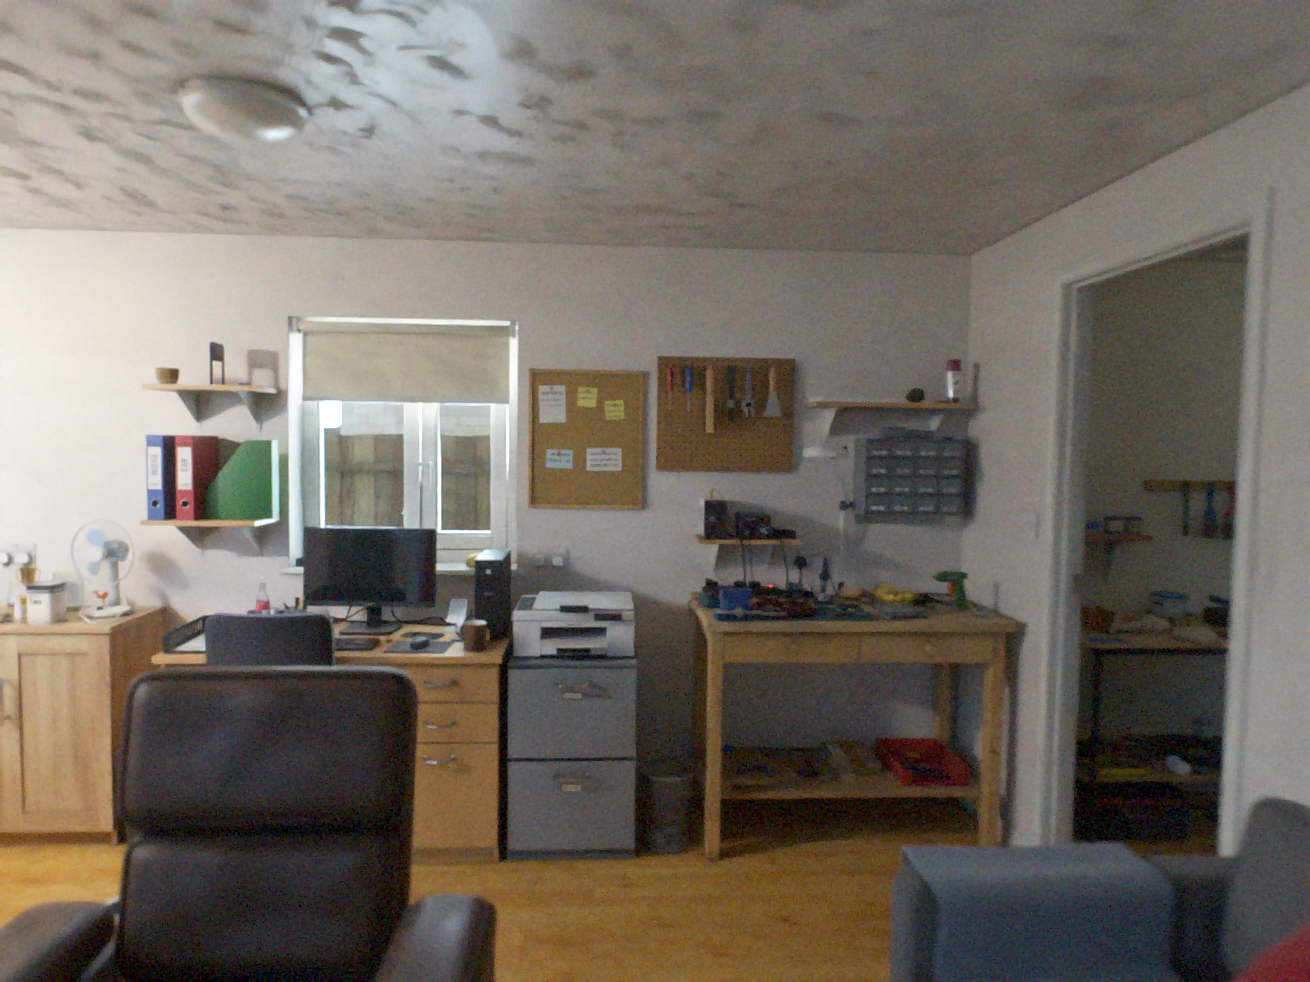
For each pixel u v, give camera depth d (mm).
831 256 3557
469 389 3552
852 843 3235
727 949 2546
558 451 3524
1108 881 1743
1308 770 1853
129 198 2913
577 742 3040
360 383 3525
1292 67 1794
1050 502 2920
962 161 2415
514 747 3027
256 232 3373
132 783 1605
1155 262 2452
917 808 3555
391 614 3532
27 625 3064
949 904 1691
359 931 1597
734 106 2044
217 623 2798
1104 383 3655
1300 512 1882
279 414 3461
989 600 3392
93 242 3383
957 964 1699
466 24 1659
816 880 2956
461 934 1499
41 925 1533
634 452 3543
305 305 3444
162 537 3461
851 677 3661
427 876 2946
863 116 2095
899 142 2260
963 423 3628
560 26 1661
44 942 1478
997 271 3353
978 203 2830
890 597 3258
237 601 3493
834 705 3663
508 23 1652
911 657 3084
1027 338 3109
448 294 3474
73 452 3423
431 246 3460
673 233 3294
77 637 3065
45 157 2493
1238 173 2078
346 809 1619
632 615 3117
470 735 2998
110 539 3450
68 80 1948
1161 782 3472
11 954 1442
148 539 3458
